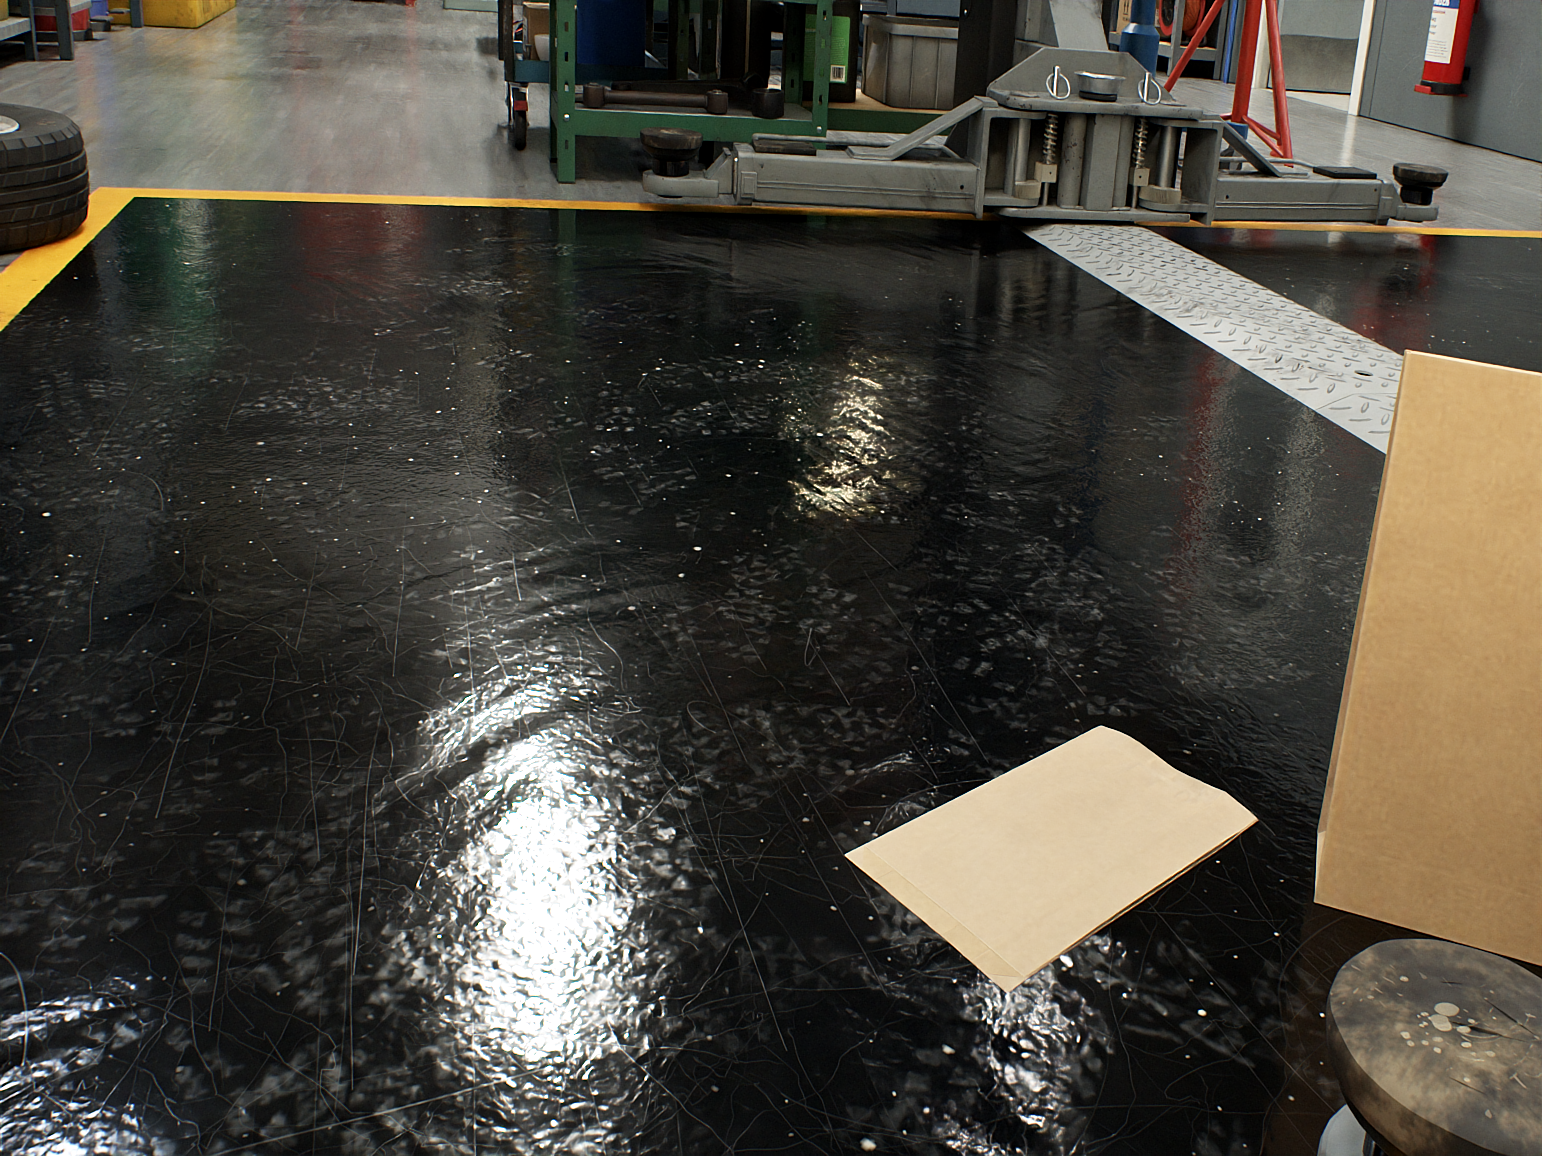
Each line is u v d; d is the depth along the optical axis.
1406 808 0.878
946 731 1.067
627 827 0.920
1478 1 5.146
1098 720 1.102
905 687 1.123
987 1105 0.729
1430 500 0.834
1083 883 0.900
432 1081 0.710
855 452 1.609
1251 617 1.299
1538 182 4.390
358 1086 0.702
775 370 1.871
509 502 1.391
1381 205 3.158
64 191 2.126
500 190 2.821
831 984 0.802
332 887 0.839
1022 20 3.050
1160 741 1.081
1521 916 0.869
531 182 2.927
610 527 1.357
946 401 1.813
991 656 1.184
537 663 1.106
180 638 1.091
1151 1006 0.808
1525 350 2.346
